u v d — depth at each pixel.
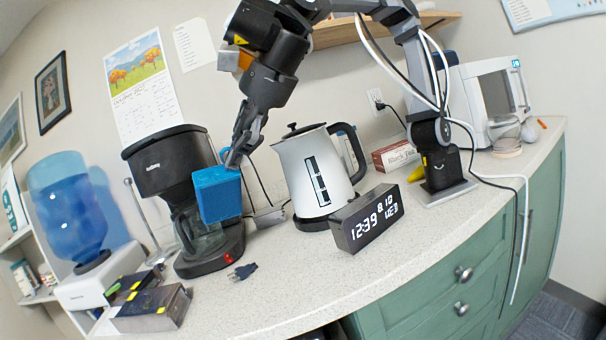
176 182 0.429
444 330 0.385
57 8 0.534
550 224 0.475
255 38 0.249
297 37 0.258
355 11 0.364
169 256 0.635
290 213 0.687
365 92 0.883
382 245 0.364
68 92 0.638
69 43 0.605
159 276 0.483
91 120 0.690
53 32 0.560
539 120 0.491
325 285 0.321
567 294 0.412
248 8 0.230
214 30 0.751
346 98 0.871
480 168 0.453
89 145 0.700
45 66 0.566
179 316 0.318
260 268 0.433
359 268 0.330
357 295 0.283
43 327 0.554
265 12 0.243
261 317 0.291
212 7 0.735
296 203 0.534
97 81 0.676
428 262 0.301
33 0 0.375
